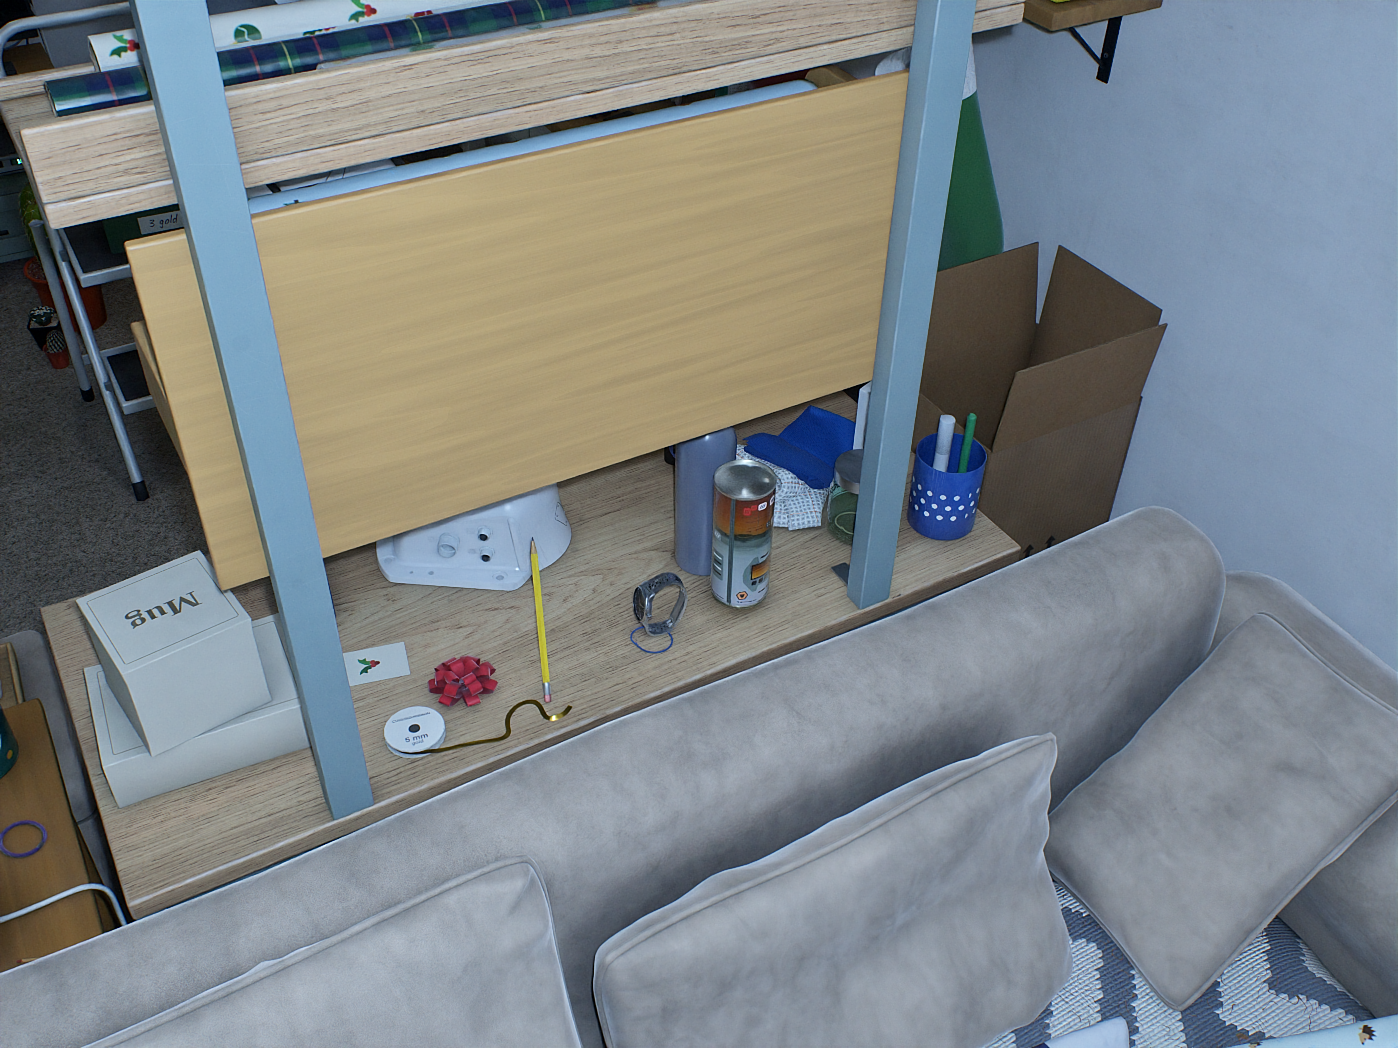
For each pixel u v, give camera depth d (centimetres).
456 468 115.2
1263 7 157.7
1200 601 154.7
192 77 83.6
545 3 105.7
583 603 151.6
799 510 162.2
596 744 129.7
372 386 106.3
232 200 89.3
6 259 344.7
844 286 125.5
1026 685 145.8
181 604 126.1
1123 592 149.2
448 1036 108.1
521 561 152.9
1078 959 150.0
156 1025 100.1
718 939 121.2
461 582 152.9
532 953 112.2
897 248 123.9
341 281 99.8
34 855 140.7
